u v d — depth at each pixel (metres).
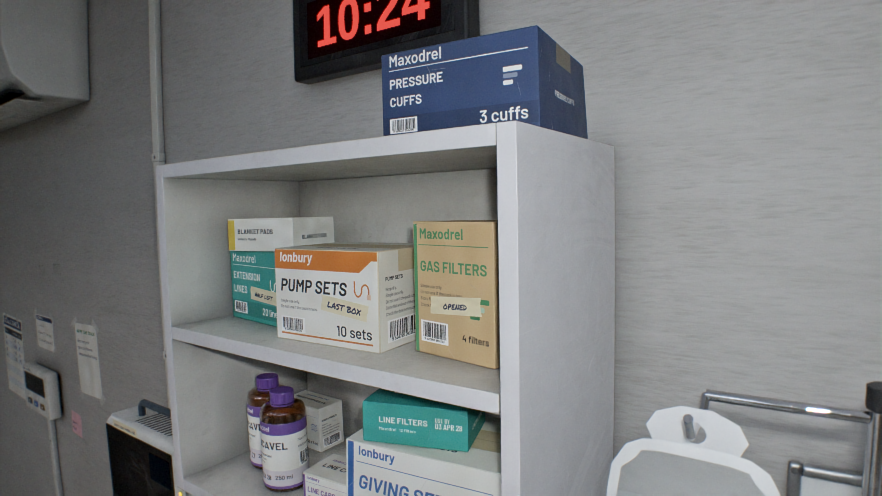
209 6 1.071
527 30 0.472
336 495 0.647
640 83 0.615
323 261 0.615
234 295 0.795
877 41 0.486
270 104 0.980
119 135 1.317
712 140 0.576
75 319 1.542
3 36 1.227
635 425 0.644
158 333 1.267
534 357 0.459
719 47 0.565
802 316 0.539
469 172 0.729
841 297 0.518
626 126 0.627
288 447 0.712
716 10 0.564
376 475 0.594
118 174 1.332
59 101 1.389
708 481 0.321
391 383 0.515
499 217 0.438
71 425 1.632
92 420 1.533
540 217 0.464
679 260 0.604
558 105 0.517
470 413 0.573
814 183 0.525
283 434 0.709
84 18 1.376
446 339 0.557
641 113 0.617
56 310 1.629
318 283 0.621
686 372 0.607
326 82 0.896
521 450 0.443
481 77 0.497
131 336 1.348
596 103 0.645
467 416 0.563
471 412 0.577
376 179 0.822
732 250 0.572
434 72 0.522
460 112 0.511
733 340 0.577
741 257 0.568
